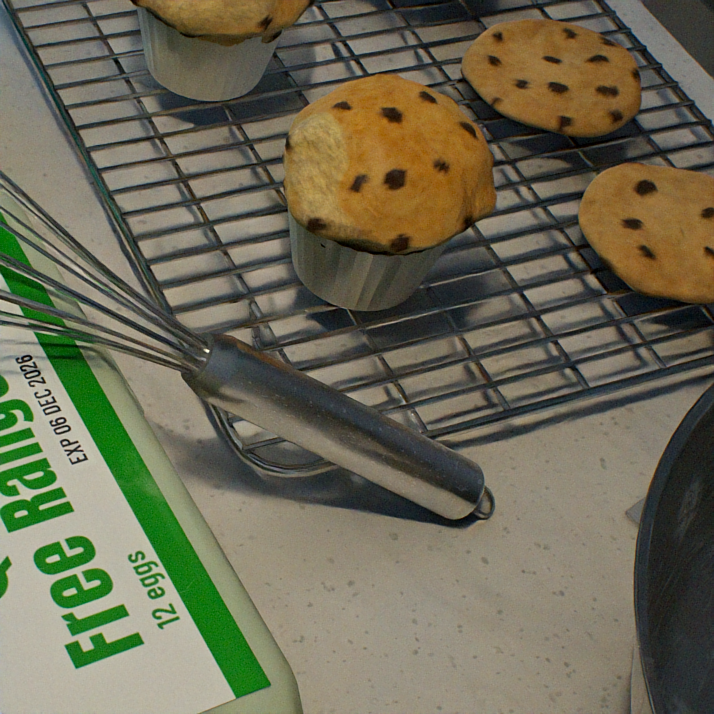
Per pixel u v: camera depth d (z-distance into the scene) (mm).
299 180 514
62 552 412
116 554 414
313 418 475
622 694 487
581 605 506
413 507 524
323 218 508
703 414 405
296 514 516
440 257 603
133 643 397
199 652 397
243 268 561
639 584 367
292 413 471
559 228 596
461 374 565
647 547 375
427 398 532
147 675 391
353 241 517
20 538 413
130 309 459
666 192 601
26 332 460
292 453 533
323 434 479
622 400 566
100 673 390
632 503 536
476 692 481
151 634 399
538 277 602
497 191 606
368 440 485
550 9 716
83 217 594
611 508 533
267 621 488
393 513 521
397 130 506
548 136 658
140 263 560
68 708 383
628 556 521
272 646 403
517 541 520
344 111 514
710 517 446
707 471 428
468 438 546
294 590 497
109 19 673
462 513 511
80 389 448
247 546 506
